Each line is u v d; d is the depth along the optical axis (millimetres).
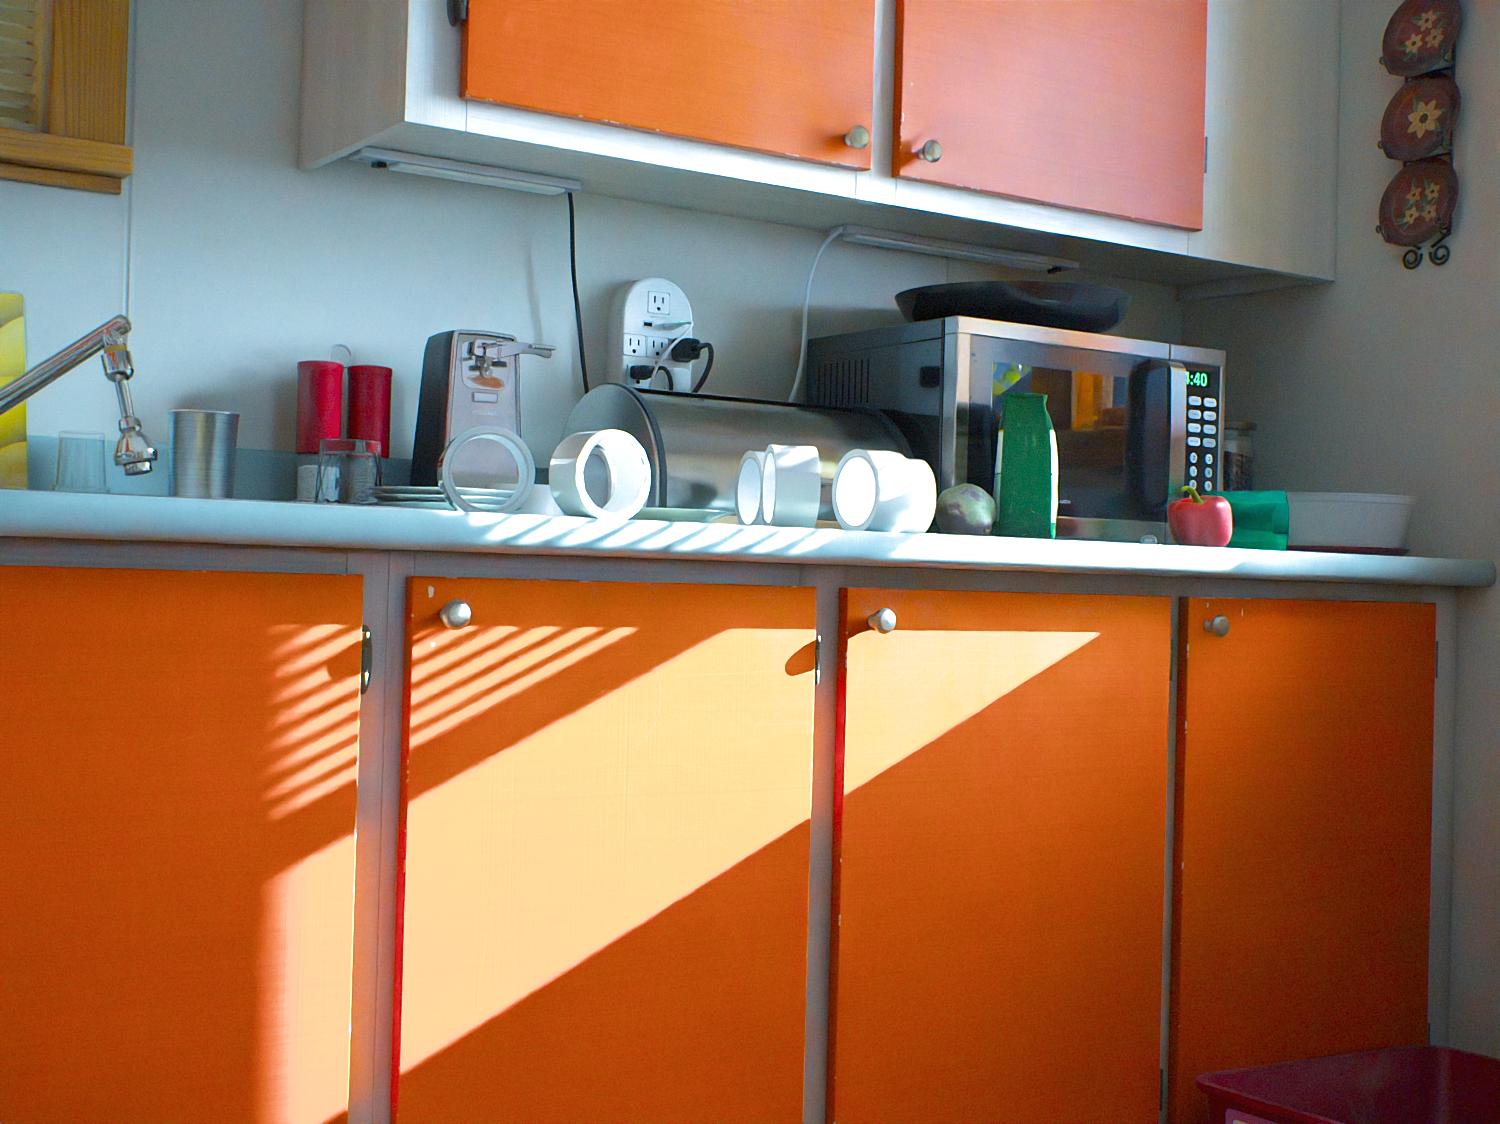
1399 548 2649
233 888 1686
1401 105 2799
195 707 1667
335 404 2226
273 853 1707
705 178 2407
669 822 1943
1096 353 2560
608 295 2543
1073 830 2262
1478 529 2688
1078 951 2267
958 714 2160
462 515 1772
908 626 2119
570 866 1878
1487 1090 2498
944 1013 2150
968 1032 2170
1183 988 2368
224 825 1682
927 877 2135
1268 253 2818
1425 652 2638
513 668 1842
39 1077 1593
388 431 2268
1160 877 2345
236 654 1687
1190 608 2374
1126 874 2312
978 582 2202
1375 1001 2579
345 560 1765
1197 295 3114
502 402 2300
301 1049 1722
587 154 2177
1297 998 2489
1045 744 2236
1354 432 2869
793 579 2054
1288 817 2478
